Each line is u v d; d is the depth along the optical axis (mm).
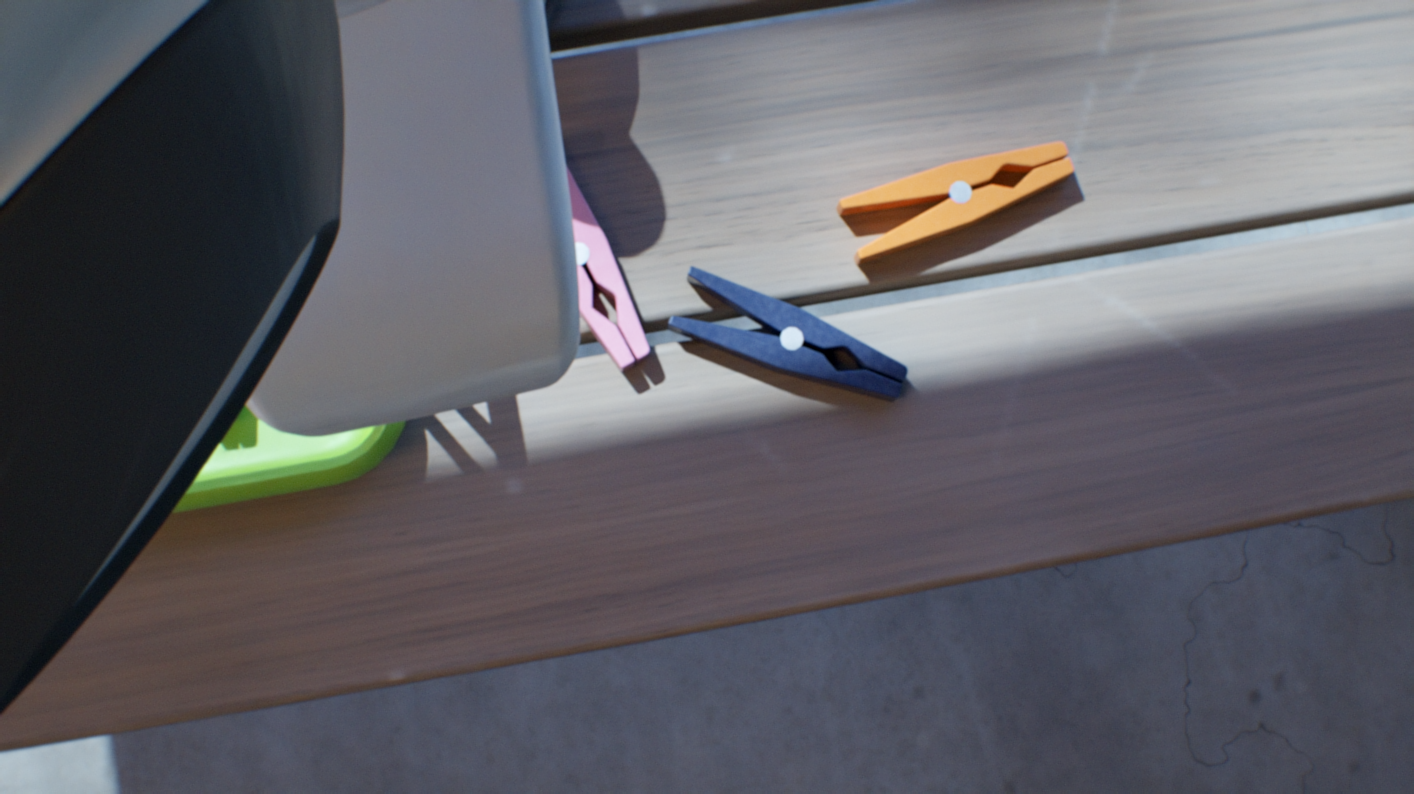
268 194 160
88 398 153
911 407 691
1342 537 1435
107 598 671
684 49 701
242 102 155
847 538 685
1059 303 698
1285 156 708
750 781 1396
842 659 1408
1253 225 712
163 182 151
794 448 687
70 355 151
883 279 696
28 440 151
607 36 712
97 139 146
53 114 144
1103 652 1417
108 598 671
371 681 672
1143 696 1415
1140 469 692
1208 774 1411
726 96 700
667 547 682
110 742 1377
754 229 695
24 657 158
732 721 1400
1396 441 698
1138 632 1420
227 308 160
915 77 704
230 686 669
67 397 152
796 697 1404
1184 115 707
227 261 158
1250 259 703
